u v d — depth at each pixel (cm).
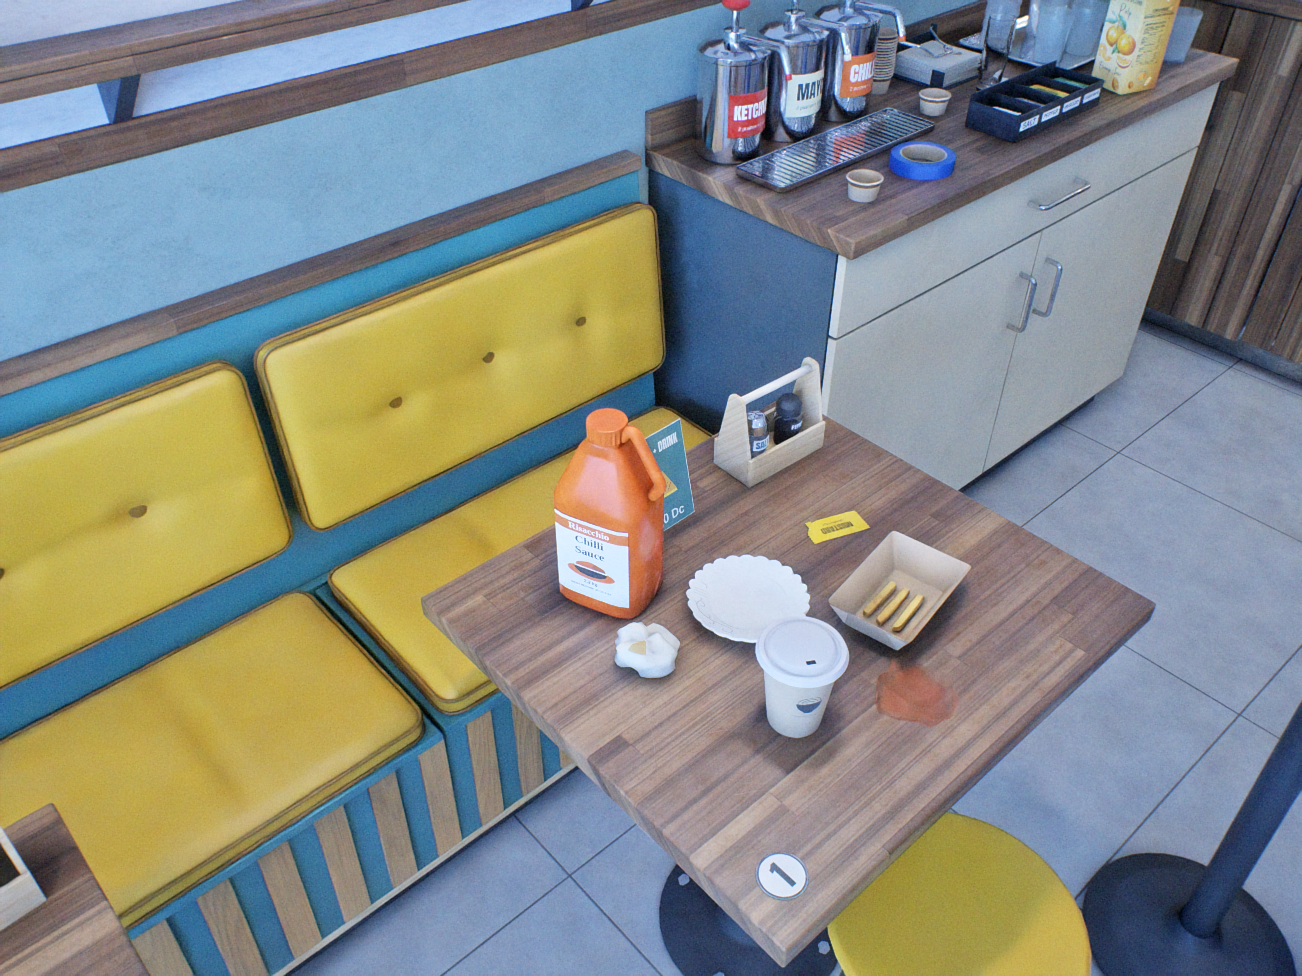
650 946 180.0
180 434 153.4
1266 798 153.4
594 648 131.1
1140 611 136.4
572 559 131.7
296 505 178.9
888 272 189.5
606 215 193.9
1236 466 279.4
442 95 169.6
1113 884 186.2
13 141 133.4
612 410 124.3
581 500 125.7
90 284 147.4
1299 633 234.9
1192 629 235.6
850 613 130.0
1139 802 202.0
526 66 177.5
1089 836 196.4
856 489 154.6
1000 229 209.2
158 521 158.0
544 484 200.7
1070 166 216.2
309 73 153.9
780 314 195.9
